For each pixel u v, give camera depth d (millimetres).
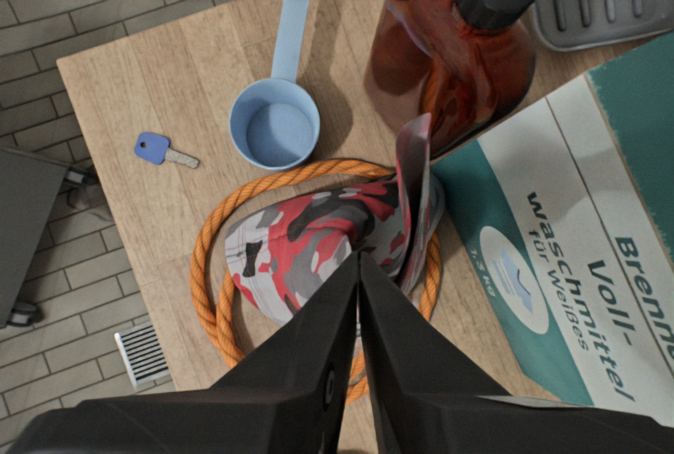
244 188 376
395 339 85
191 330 389
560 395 333
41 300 1262
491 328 399
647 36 380
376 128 395
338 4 393
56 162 1117
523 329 346
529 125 212
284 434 56
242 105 355
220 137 389
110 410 51
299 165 375
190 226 388
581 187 195
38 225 1146
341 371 98
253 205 391
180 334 388
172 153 385
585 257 217
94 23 1267
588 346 255
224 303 374
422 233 240
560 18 392
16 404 1259
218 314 373
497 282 355
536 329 320
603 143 170
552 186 217
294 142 389
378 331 90
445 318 397
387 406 86
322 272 231
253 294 372
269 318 391
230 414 50
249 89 345
